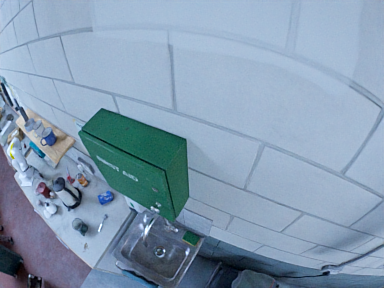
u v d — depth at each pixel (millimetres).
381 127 231
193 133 540
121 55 446
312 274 1033
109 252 1154
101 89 600
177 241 1191
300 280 1290
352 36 171
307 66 264
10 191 2235
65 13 393
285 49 266
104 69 513
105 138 575
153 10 315
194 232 1167
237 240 1011
